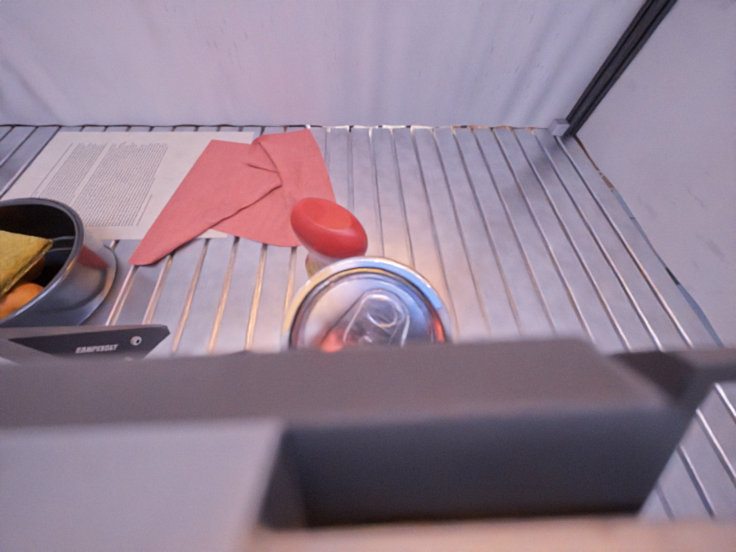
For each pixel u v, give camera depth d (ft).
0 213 1.260
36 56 1.600
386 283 0.315
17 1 1.387
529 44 1.667
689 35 1.398
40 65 1.643
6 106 1.827
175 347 1.228
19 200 1.254
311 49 1.640
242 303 1.317
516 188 1.794
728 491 1.011
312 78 1.779
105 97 1.817
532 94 1.933
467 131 2.093
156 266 1.401
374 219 1.614
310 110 1.962
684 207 1.441
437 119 2.052
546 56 1.741
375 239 1.540
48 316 1.102
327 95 1.861
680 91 1.440
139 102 1.844
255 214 1.594
